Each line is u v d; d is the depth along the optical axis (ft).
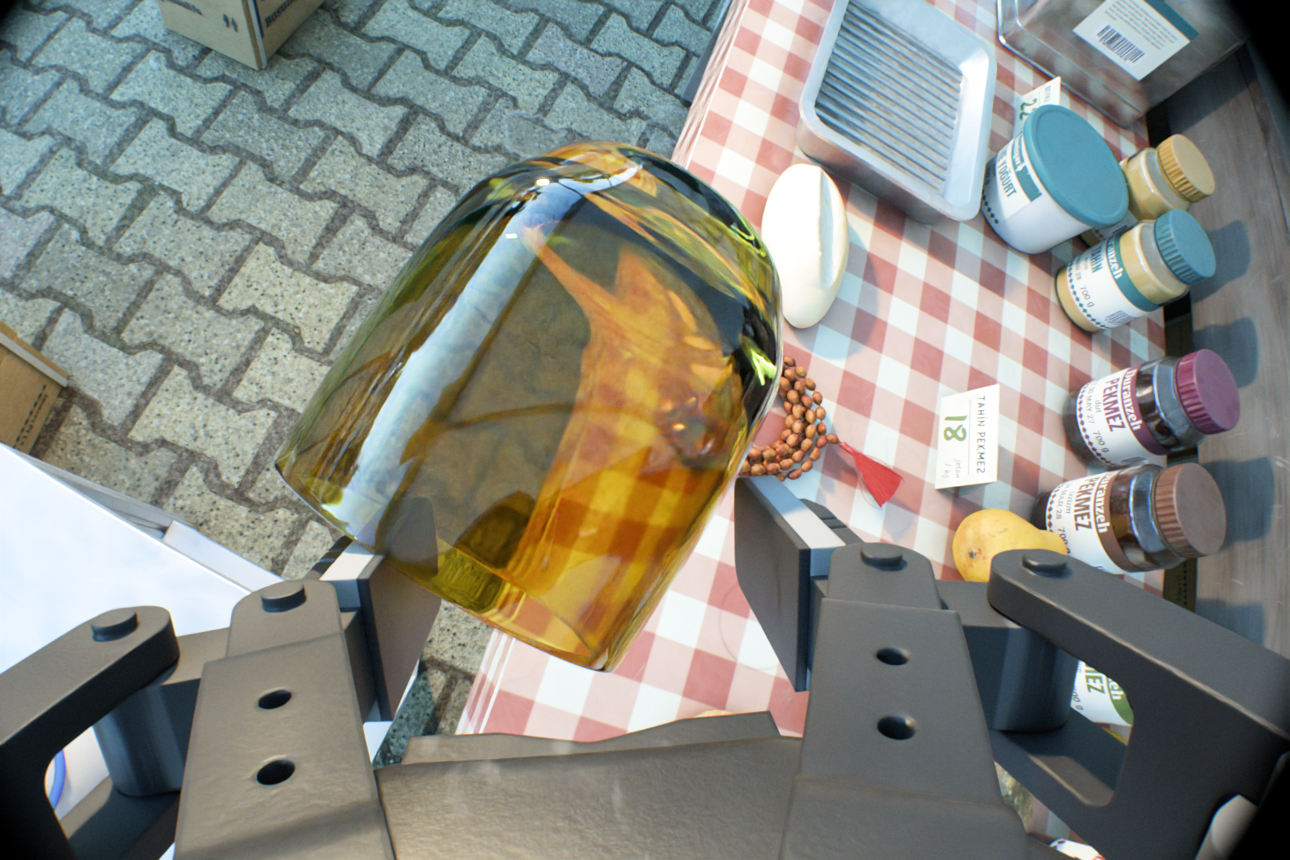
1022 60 2.493
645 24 5.166
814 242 1.665
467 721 1.527
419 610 0.345
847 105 1.995
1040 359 2.025
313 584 0.257
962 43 2.185
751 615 1.512
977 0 2.523
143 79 3.841
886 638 0.171
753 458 1.570
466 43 4.624
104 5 3.881
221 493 3.404
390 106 4.307
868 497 1.690
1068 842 1.445
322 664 0.170
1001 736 0.240
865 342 1.823
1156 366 1.713
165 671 0.222
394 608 0.302
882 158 2.036
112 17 3.879
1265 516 1.749
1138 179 1.997
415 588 0.341
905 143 2.033
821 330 1.789
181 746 0.219
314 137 4.083
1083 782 0.208
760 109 1.948
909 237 1.988
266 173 3.936
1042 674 0.229
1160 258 1.776
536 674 1.342
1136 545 1.523
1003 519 1.584
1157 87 2.367
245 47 3.905
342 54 4.301
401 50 4.455
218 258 3.708
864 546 0.259
